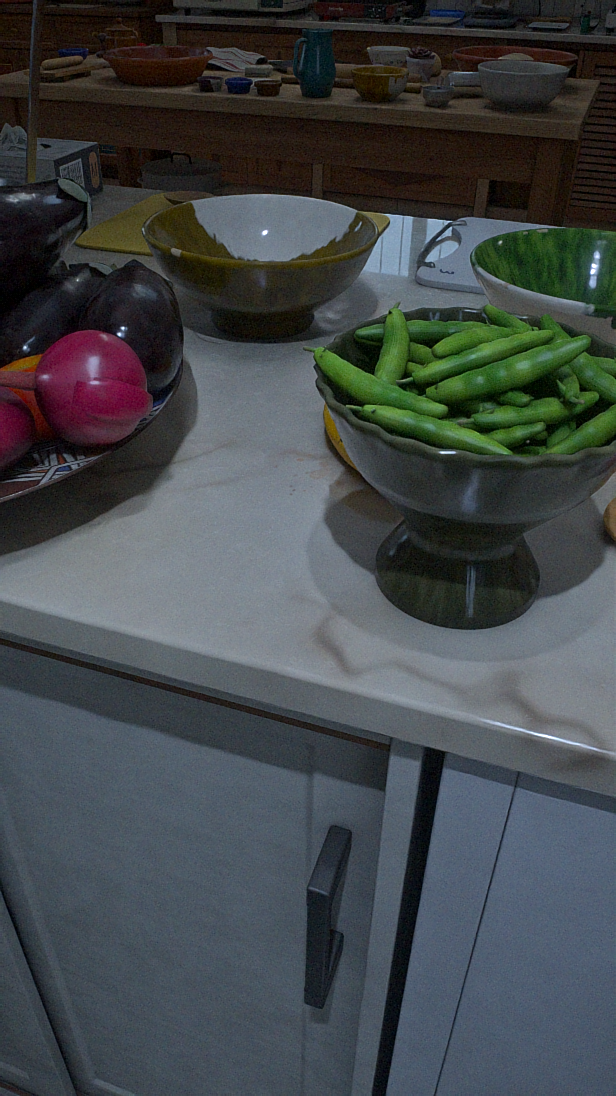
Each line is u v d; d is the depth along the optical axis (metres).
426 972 0.563
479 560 0.442
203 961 0.748
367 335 0.429
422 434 0.372
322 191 4.544
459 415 0.399
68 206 0.632
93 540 0.511
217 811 0.604
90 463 0.487
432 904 0.516
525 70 2.438
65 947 0.832
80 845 0.701
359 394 0.392
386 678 0.421
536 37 3.783
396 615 0.459
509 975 0.532
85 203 0.658
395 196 4.429
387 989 0.597
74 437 0.485
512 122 2.280
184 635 0.445
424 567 0.451
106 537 0.514
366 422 0.372
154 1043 0.898
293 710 0.441
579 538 0.519
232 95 2.503
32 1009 0.885
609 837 0.430
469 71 2.653
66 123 2.750
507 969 0.529
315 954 0.563
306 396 0.669
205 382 0.687
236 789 0.581
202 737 0.560
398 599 0.460
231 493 0.555
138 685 0.543
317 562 0.496
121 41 2.917
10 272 0.562
